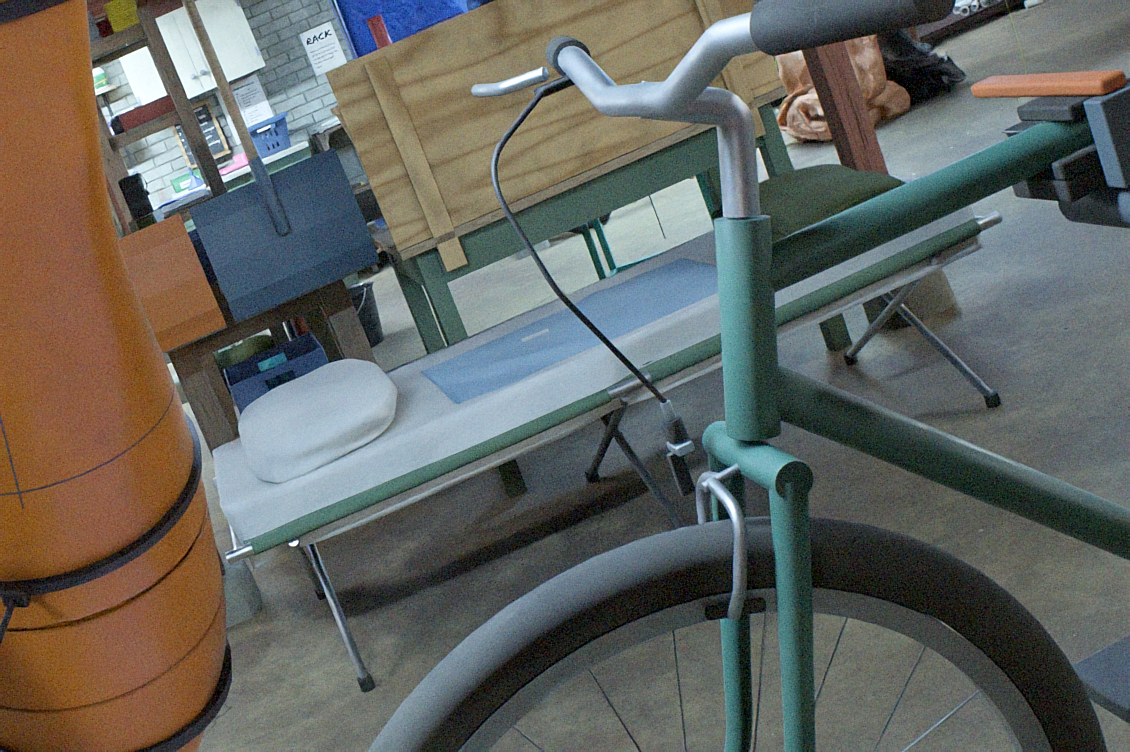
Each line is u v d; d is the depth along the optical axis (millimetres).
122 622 362
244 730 2984
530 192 3545
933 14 584
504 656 903
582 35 3499
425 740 908
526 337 3270
